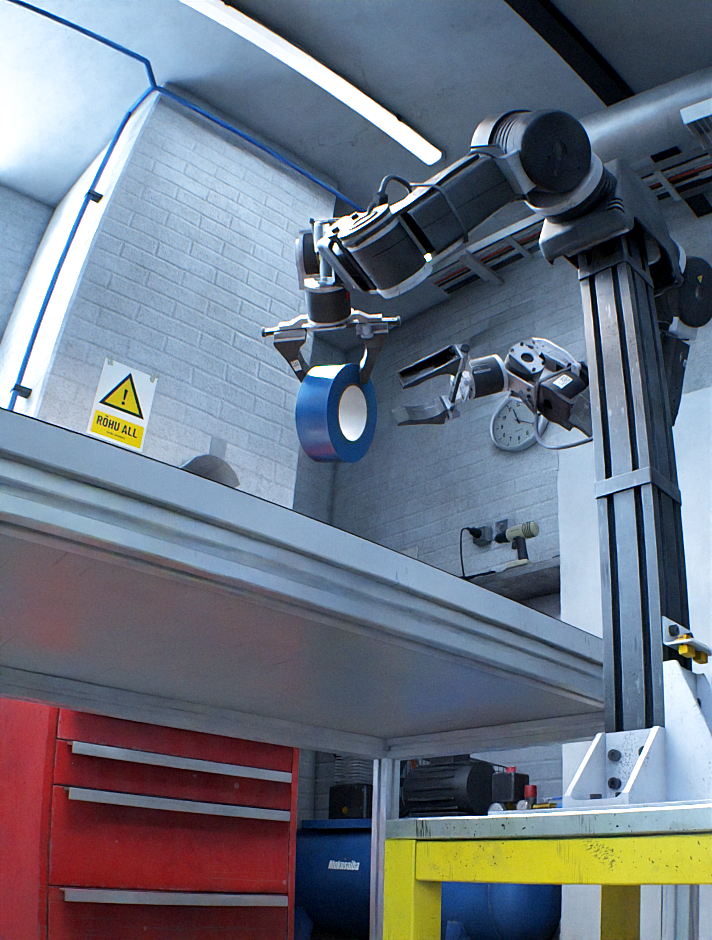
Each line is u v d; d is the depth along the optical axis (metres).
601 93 2.234
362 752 1.667
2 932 1.549
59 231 2.526
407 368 0.982
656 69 2.202
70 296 1.990
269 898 1.821
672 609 0.691
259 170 2.590
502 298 3.579
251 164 2.557
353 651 1.021
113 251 2.089
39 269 2.555
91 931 1.490
